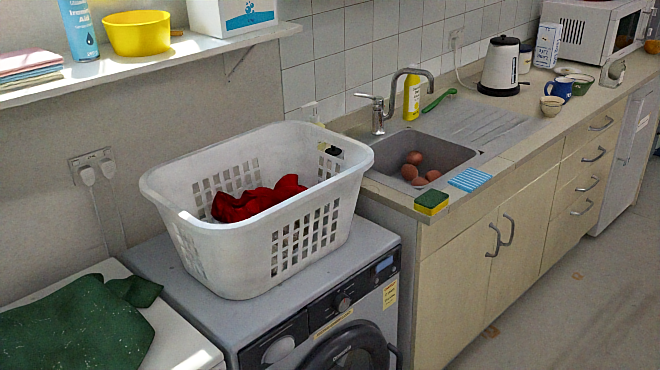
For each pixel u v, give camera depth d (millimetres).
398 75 1968
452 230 1794
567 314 2546
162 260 1546
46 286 1526
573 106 2300
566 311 2563
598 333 2441
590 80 2398
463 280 1982
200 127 1702
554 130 2102
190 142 1695
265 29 1504
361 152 1539
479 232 1943
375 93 2226
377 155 2072
